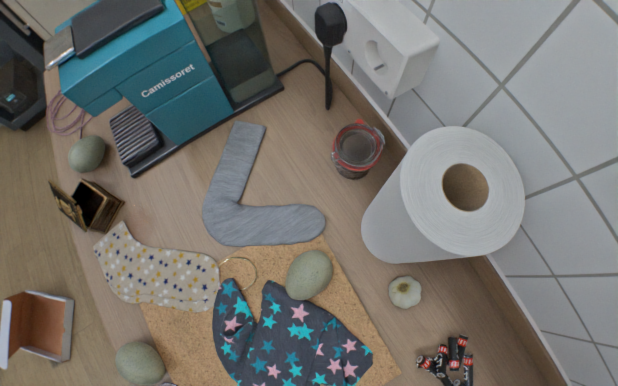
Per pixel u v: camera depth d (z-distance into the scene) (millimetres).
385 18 245
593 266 205
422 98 317
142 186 445
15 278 1224
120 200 431
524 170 235
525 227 270
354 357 366
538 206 240
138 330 379
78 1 493
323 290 397
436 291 400
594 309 222
